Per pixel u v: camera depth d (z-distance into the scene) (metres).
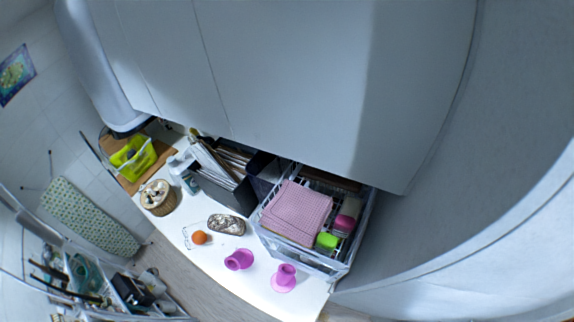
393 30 0.129
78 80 0.769
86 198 0.985
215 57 0.267
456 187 0.115
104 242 1.130
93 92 0.694
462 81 0.121
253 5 0.175
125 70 0.480
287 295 0.601
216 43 0.244
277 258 0.682
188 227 0.853
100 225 1.100
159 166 1.174
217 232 0.826
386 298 0.285
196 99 0.380
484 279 0.083
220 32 0.226
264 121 0.322
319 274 0.538
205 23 0.223
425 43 0.119
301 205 0.433
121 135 0.943
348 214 0.441
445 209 0.123
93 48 0.540
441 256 0.098
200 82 0.331
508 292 0.067
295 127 0.295
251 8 0.179
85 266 0.599
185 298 1.279
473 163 0.096
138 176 1.104
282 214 0.422
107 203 1.252
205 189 0.894
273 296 0.603
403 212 0.252
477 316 0.165
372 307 0.508
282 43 0.201
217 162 0.777
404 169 0.236
